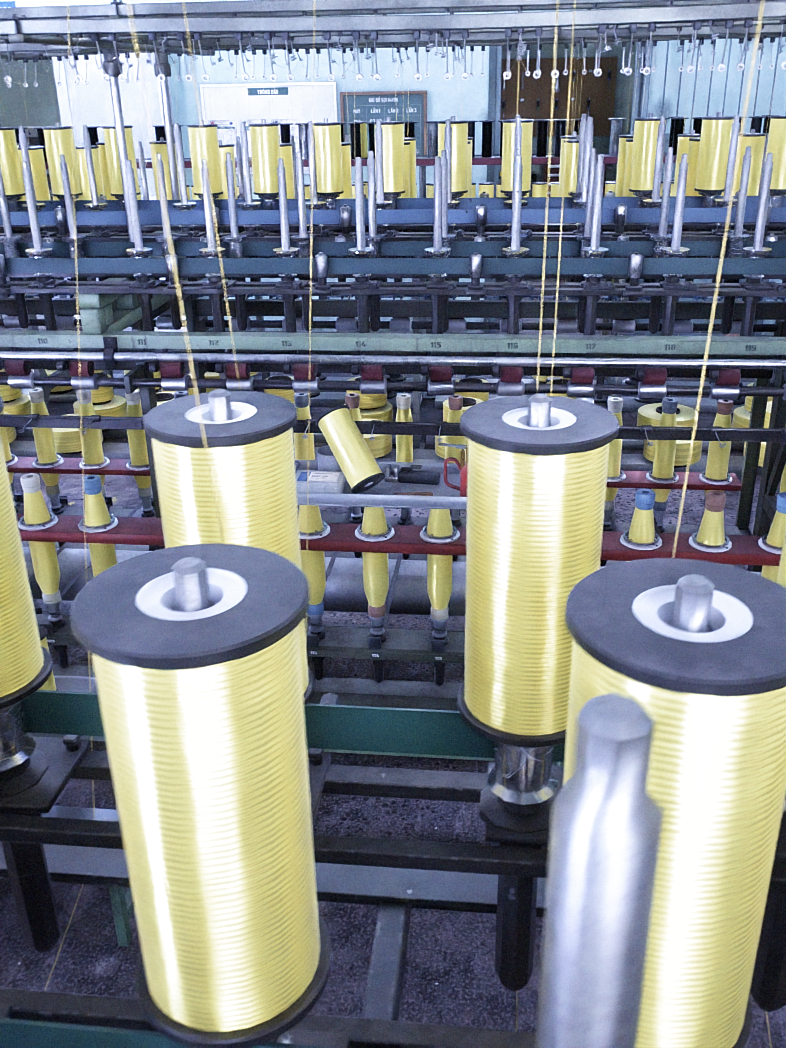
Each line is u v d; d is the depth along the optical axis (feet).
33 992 1.636
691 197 8.535
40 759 2.158
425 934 7.453
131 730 1.072
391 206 8.737
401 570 9.757
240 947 1.191
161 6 7.672
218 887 1.147
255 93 23.194
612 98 35.394
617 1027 0.560
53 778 2.110
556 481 1.587
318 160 8.590
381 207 8.025
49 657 2.068
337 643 8.711
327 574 9.587
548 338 7.060
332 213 8.105
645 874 0.516
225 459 1.634
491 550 1.675
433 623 8.687
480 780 2.108
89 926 7.583
